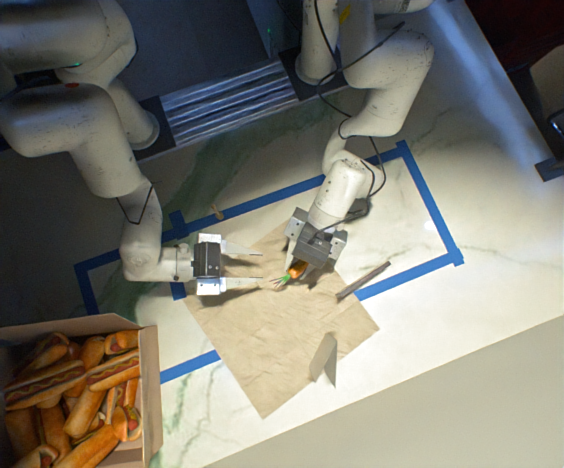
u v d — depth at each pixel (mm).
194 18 2126
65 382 764
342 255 976
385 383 912
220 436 890
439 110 1057
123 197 672
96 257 979
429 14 1120
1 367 800
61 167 1030
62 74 697
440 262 970
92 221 999
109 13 612
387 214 997
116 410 825
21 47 440
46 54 456
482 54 1092
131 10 2139
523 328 936
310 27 842
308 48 912
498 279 961
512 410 578
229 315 946
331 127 1049
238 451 883
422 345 929
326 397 906
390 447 612
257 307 950
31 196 1014
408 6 541
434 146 1035
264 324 940
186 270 722
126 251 625
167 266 709
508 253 974
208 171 1025
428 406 710
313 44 888
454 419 620
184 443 888
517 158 1027
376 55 508
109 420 856
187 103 1027
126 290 961
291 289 958
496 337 932
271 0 1520
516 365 740
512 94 1066
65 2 444
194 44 2093
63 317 949
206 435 891
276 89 1034
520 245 978
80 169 524
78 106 448
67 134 458
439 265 969
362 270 968
